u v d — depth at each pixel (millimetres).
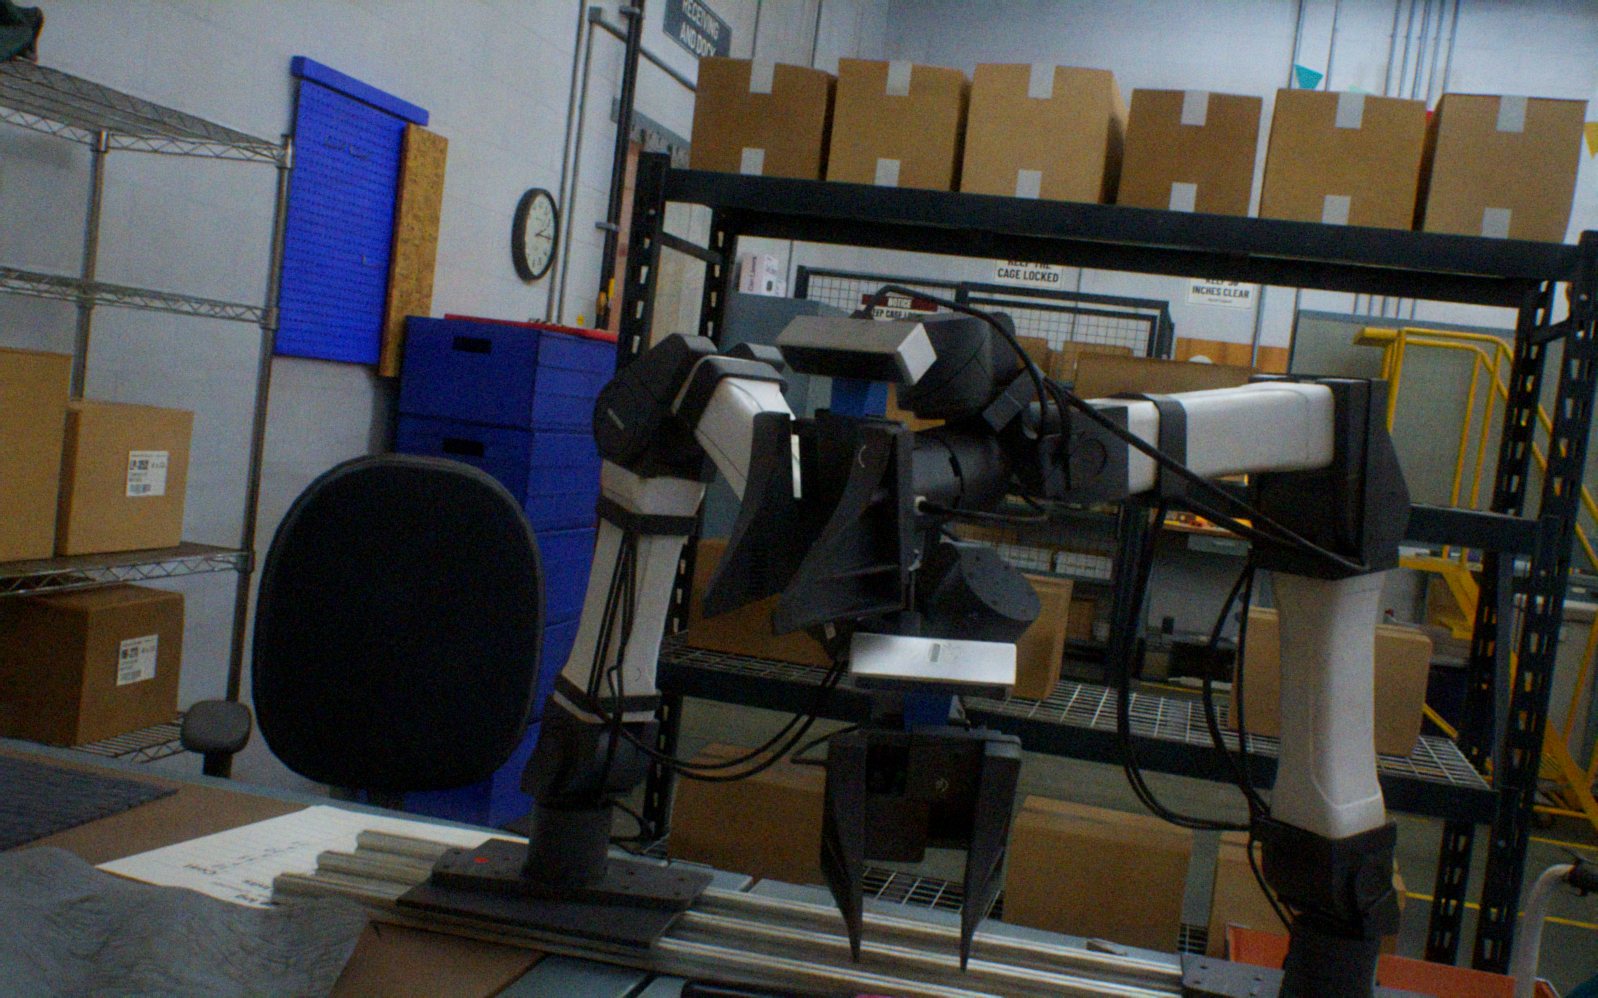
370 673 2580
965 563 989
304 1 4164
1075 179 3426
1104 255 3957
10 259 3285
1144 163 3401
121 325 3642
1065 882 3707
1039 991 1253
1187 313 10147
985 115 3468
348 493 2589
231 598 4200
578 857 1291
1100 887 3688
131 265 3648
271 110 4087
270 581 2564
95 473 3014
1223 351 10086
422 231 4834
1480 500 7084
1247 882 3620
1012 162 3458
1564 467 3203
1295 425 1098
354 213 4486
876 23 10255
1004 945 1326
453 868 1299
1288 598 1166
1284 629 1176
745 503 920
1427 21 9738
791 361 932
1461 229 3260
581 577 5177
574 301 6133
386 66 4595
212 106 3855
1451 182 3261
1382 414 1111
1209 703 1203
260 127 4052
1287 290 10005
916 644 916
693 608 3881
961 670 910
